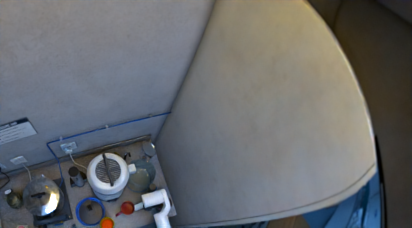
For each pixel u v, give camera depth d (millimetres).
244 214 600
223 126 634
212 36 522
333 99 171
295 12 172
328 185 227
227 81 540
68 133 1029
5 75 568
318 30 124
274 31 279
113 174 941
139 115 1031
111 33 522
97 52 582
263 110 424
